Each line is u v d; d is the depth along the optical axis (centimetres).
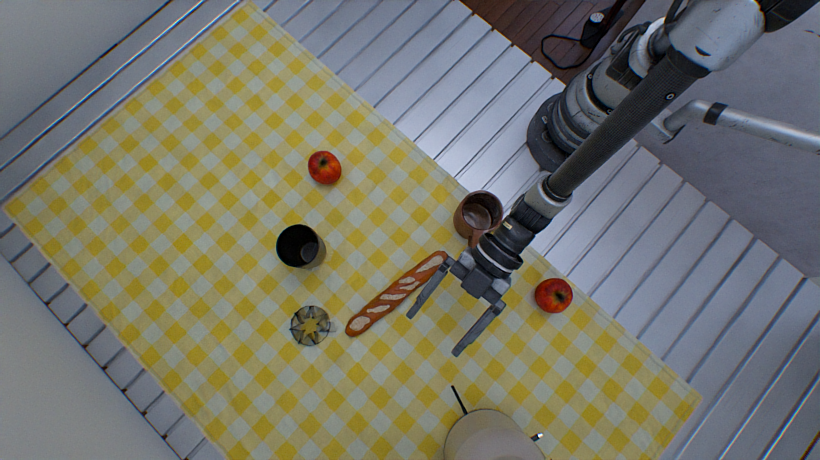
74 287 72.0
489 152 77.6
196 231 74.1
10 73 71.4
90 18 75.0
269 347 70.0
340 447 66.9
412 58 81.6
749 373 69.7
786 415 68.3
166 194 75.5
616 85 53.8
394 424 67.6
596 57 164.8
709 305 72.0
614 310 71.8
